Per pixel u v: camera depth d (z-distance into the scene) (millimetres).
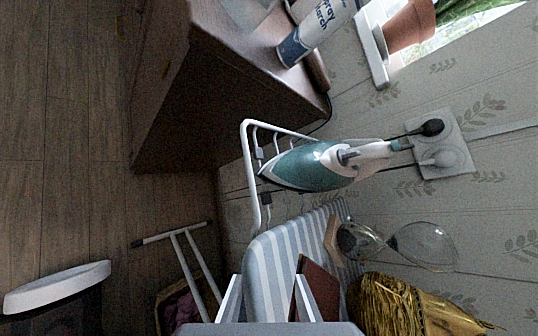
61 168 593
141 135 465
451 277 345
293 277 186
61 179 587
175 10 246
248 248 163
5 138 522
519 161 286
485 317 314
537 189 275
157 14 326
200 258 710
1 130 521
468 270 328
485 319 314
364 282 255
